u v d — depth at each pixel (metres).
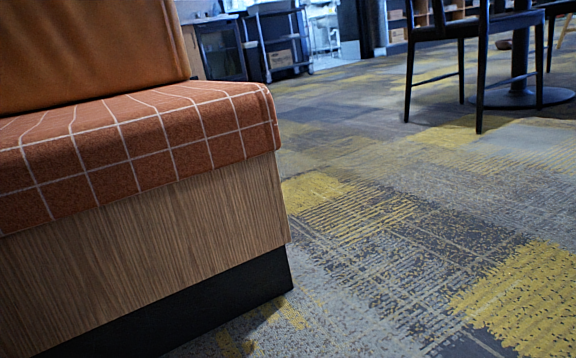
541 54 1.618
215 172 0.619
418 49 6.248
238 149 0.595
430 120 1.864
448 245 0.833
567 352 0.537
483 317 0.621
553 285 0.664
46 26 0.806
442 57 4.556
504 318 0.612
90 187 0.497
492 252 0.782
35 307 0.526
